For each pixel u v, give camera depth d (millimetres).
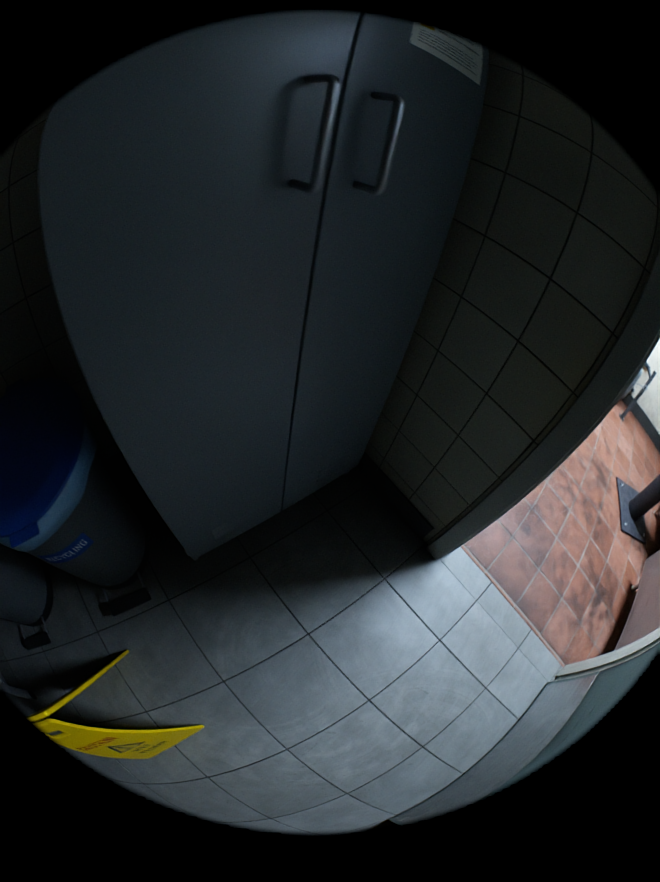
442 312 655
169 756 437
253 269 345
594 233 293
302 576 931
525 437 596
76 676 533
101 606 734
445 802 250
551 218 350
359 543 1023
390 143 250
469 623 856
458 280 583
